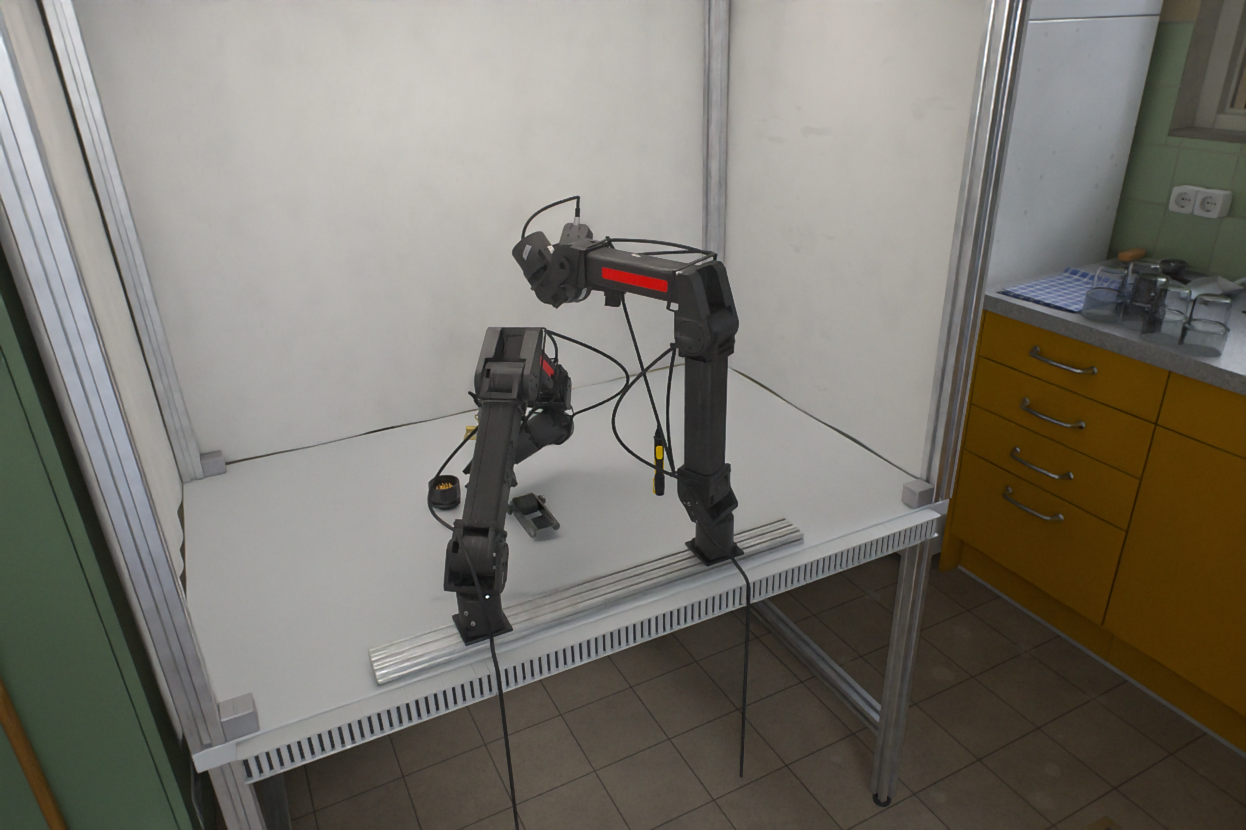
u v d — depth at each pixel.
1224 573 1.821
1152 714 2.062
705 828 1.811
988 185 1.278
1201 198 2.199
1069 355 2.041
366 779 1.955
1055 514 2.180
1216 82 2.238
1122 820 1.798
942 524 2.589
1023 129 2.123
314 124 1.565
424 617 1.257
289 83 1.520
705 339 1.164
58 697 1.355
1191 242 2.288
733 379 2.042
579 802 1.880
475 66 1.648
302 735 1.059
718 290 1.221
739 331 2.043
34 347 1.239
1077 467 2.090
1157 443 1.892
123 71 1.407
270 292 1.634
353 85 1.567
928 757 1.964
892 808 1.842
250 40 1.466
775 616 2.115
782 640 2.067
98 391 0.834
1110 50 2.160
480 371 1.255
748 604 1.290
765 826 1.811
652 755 1.994
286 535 1.472
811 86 1.619
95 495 0.895
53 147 1.134
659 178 1.924
